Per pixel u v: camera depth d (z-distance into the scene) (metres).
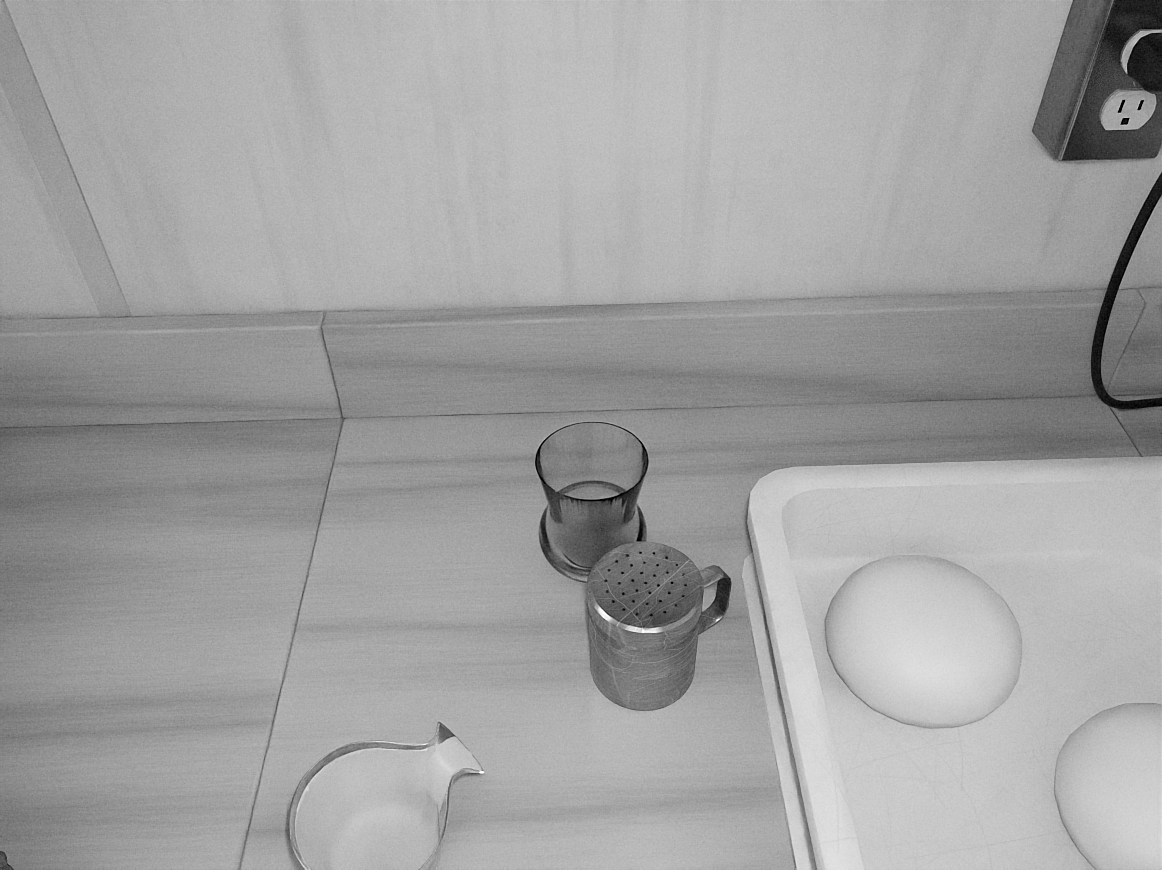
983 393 0.863
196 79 0.697
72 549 0.758
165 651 0.688
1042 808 0.591
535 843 0.583
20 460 0.832
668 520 0.770
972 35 0.691
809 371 0.841
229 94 0.705
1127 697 0.645
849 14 0.678
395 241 0.788
